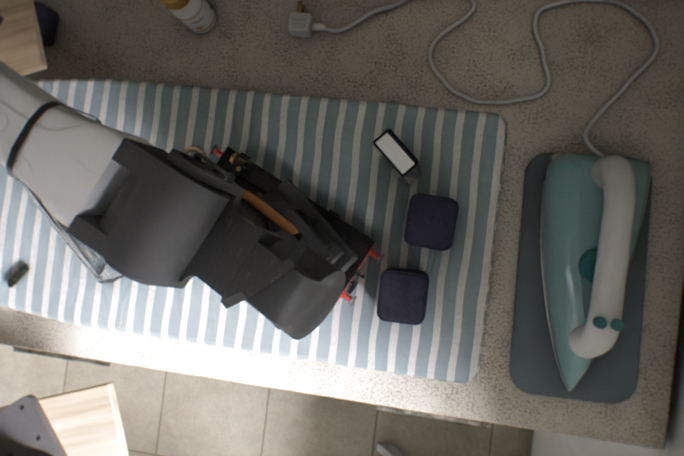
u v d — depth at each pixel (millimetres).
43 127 370
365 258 669
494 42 790
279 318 390
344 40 818
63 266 743
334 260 523
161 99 733
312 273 406
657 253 753
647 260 754
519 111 782
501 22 789
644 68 757
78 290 739
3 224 756
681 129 754
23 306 748
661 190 755
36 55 743
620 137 764
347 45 817
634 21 766
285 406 1725
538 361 763
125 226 362
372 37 813
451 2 799
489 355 777
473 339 671
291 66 827
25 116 371
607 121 767
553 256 720
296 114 709
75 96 749
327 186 700
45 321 865
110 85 743
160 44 854
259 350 707
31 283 748
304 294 393
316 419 1711
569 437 1246
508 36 788
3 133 371
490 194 674
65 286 741
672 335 747
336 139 701
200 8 787
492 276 780
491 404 775
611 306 619
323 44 822
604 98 768
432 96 799
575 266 690
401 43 807
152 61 855
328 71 819
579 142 771
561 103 775
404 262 685
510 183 781
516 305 769
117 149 363
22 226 752
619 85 766
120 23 864
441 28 800
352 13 817
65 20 876
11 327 872
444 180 682
